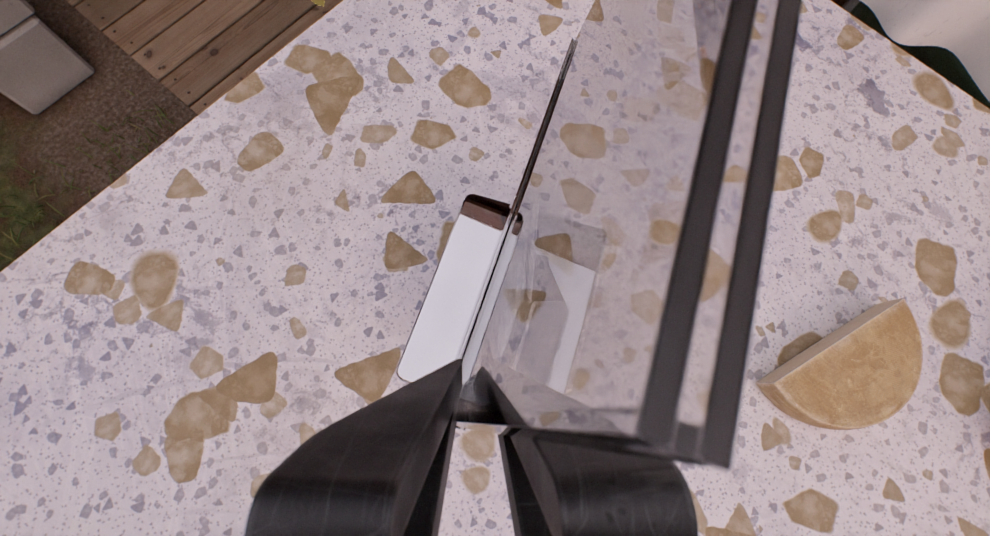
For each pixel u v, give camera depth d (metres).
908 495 0.386
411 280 0.406
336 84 0.450
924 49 0.684
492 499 0.365
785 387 0.374
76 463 0.354
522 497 0.107
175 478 0.355
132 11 1.387
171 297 0.389
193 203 0.411
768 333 0.413
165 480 0.355
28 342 0.374
